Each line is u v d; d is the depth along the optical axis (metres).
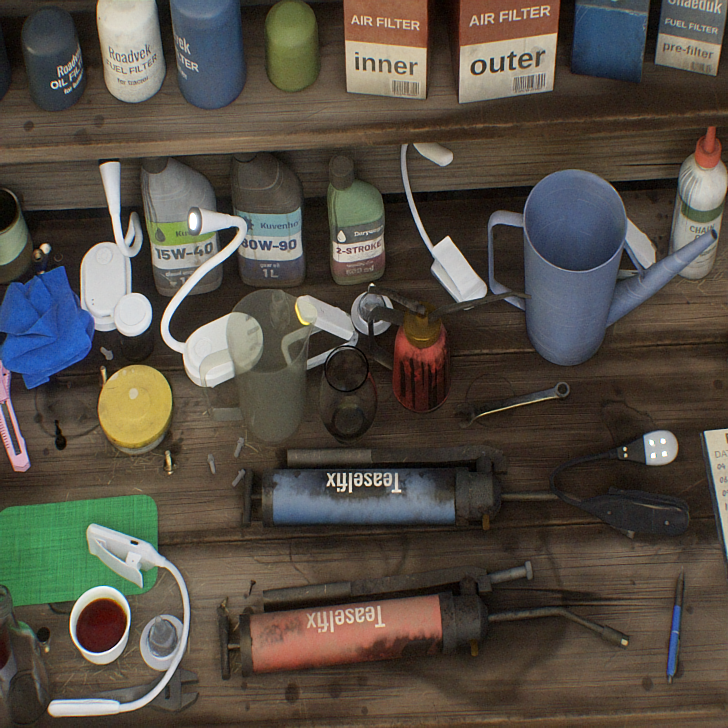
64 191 2.657
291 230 2.570
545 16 2.250
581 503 2.400
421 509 2.415
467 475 2.420
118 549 2.412
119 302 2.570
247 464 2.511
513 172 2.661
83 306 2.623
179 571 2.431
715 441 2.497
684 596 2.395
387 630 2.316
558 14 2.251
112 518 2.472
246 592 2.413
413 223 2.710
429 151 2.504
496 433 2.526
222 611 2.392
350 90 2.342
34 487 2.502
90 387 2.581
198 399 2.566
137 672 2.360
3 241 2.602
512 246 2.684
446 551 2.436
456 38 2.288
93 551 2.427
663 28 2.312
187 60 2.290
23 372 2.580
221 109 2.338
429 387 2.510
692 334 2.599
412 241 2.693
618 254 2.440
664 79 2.343
